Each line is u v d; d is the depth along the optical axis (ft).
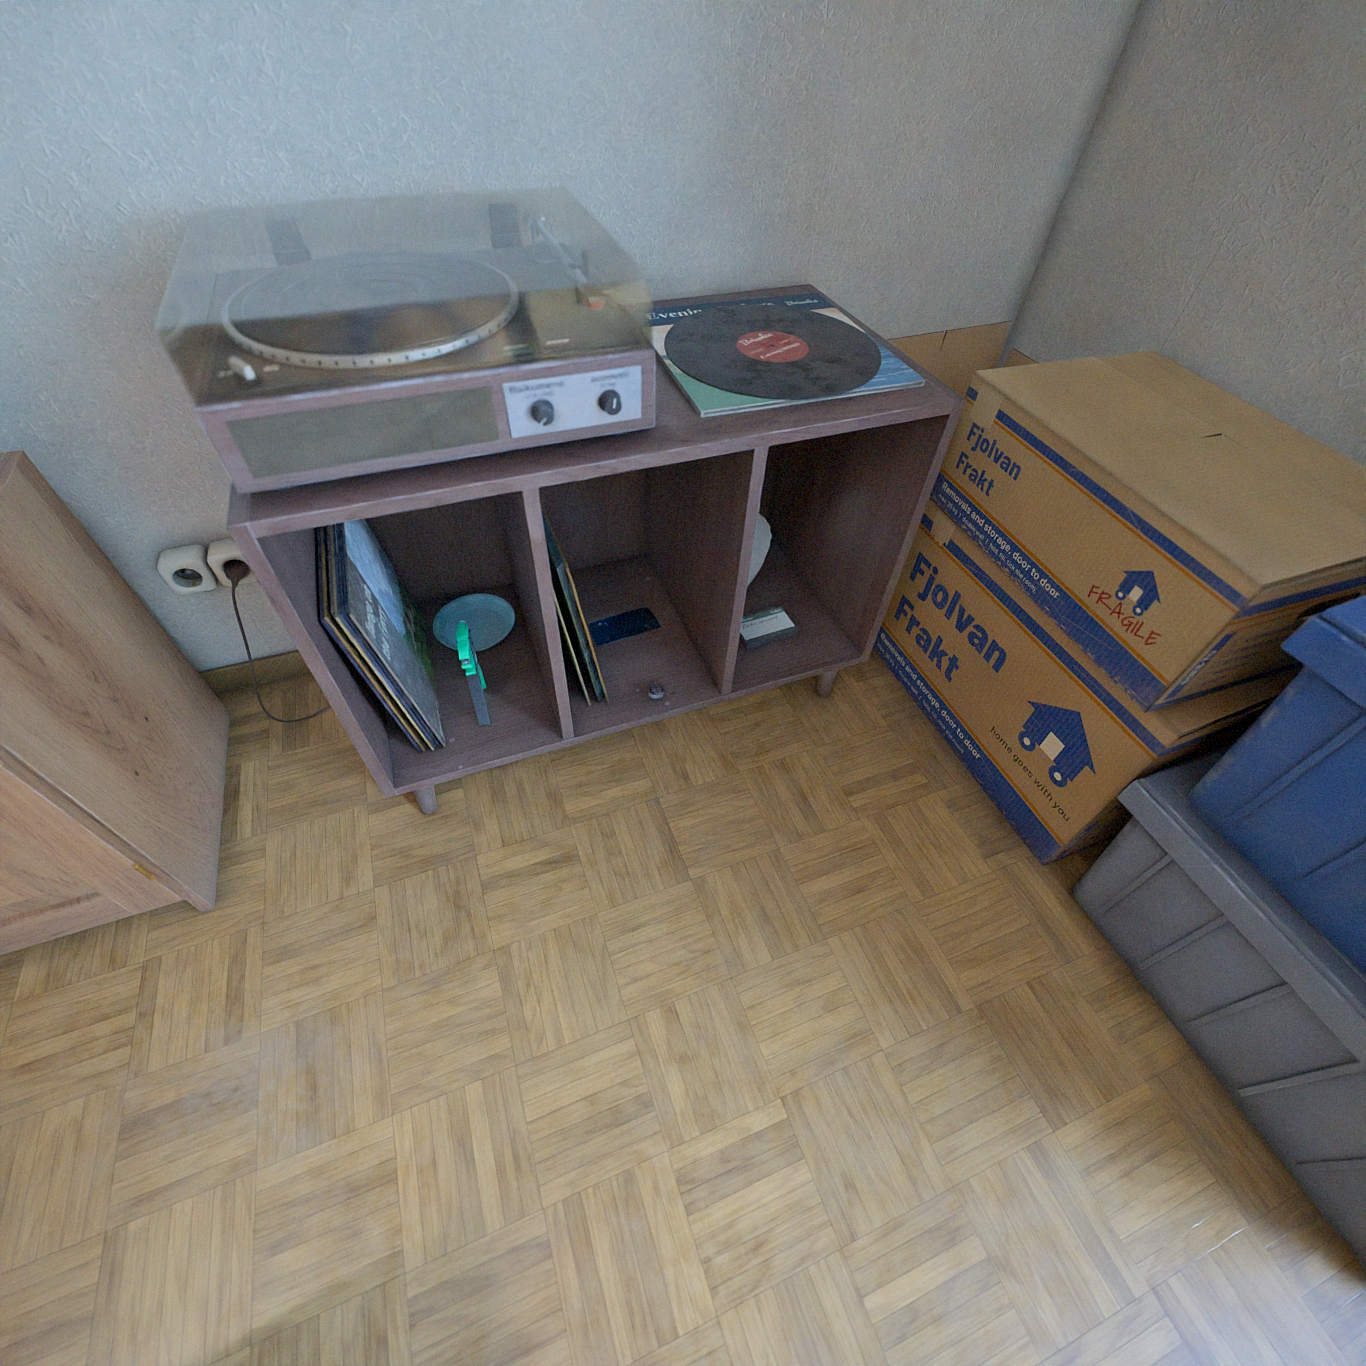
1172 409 3.020
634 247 3.264
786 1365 2.338
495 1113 2.800
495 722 3.560
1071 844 3.466
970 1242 2.574
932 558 3.840
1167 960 3.024
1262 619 2.414
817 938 3.330
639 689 3.746
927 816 3.811
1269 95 2.927
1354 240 2.786
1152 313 3.608
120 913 2.993
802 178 3.315
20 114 2.266
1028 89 3.400
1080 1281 2.510
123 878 2.833
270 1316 2.376
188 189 2.547
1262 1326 2.444
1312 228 2.902
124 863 2.769
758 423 2.585
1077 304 3.995
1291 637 2.102
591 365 2.199
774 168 3.236
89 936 3.222
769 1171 2.700
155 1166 2.647
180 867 3.118
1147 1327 2.432
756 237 3.440
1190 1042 3.039
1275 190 2.989
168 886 2.999
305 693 4.256
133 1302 2.389
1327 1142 2.541
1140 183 3.504
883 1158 2.741
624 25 2.661
